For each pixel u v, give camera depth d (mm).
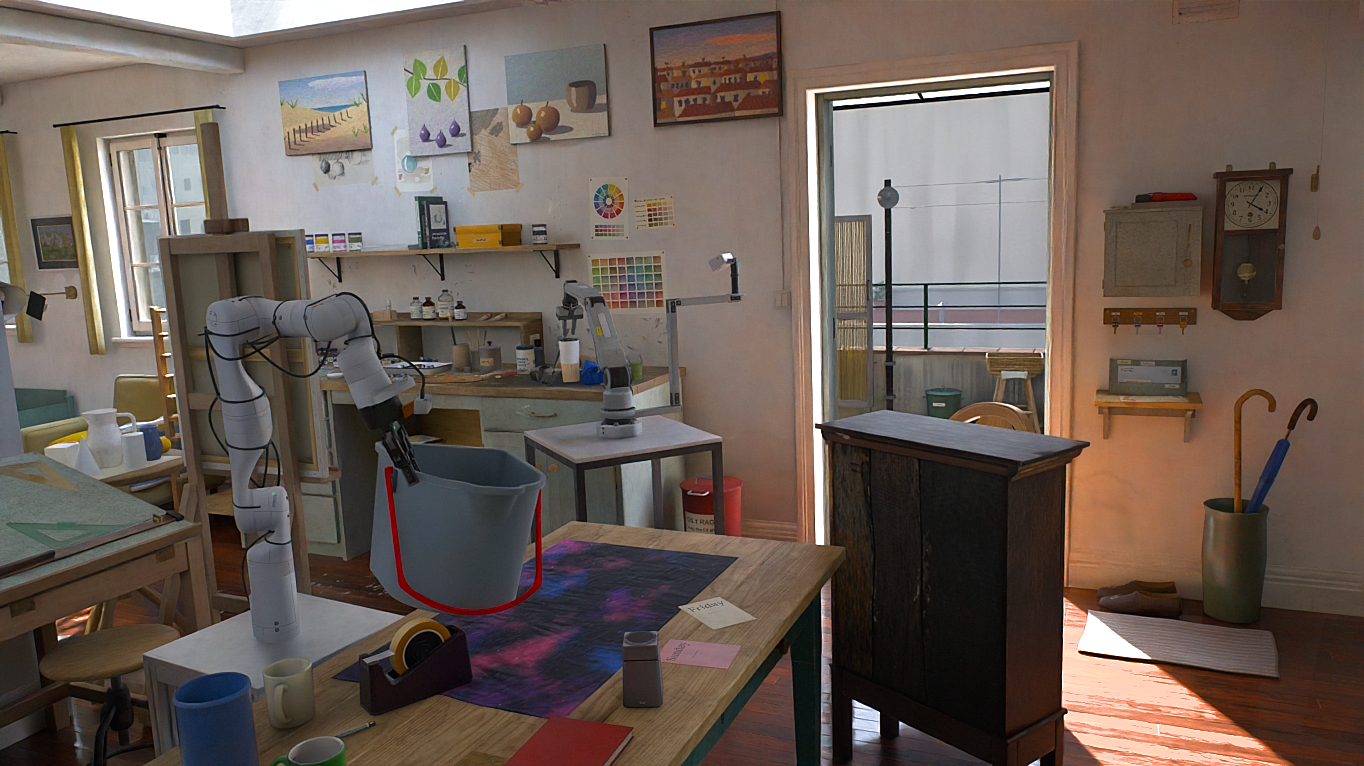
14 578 2502
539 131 4885
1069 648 3615
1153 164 3842
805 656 2492
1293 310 3730
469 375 4751
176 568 2883
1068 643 3657
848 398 7732
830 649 3693
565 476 4308
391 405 1843
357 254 5197
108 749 3186
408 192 5288
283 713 1676
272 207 5690
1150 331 3939
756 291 4582
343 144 5386
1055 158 3969
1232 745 2926
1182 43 3738
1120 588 4039
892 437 2589
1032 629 2462
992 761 2478
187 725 1497
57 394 6638
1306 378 3748
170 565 2865
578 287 4095
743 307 4621
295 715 1712
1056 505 2472
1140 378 3905
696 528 4449
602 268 4884
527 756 1549
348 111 5337
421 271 5336
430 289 5331
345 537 4929
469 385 4474
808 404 4553
